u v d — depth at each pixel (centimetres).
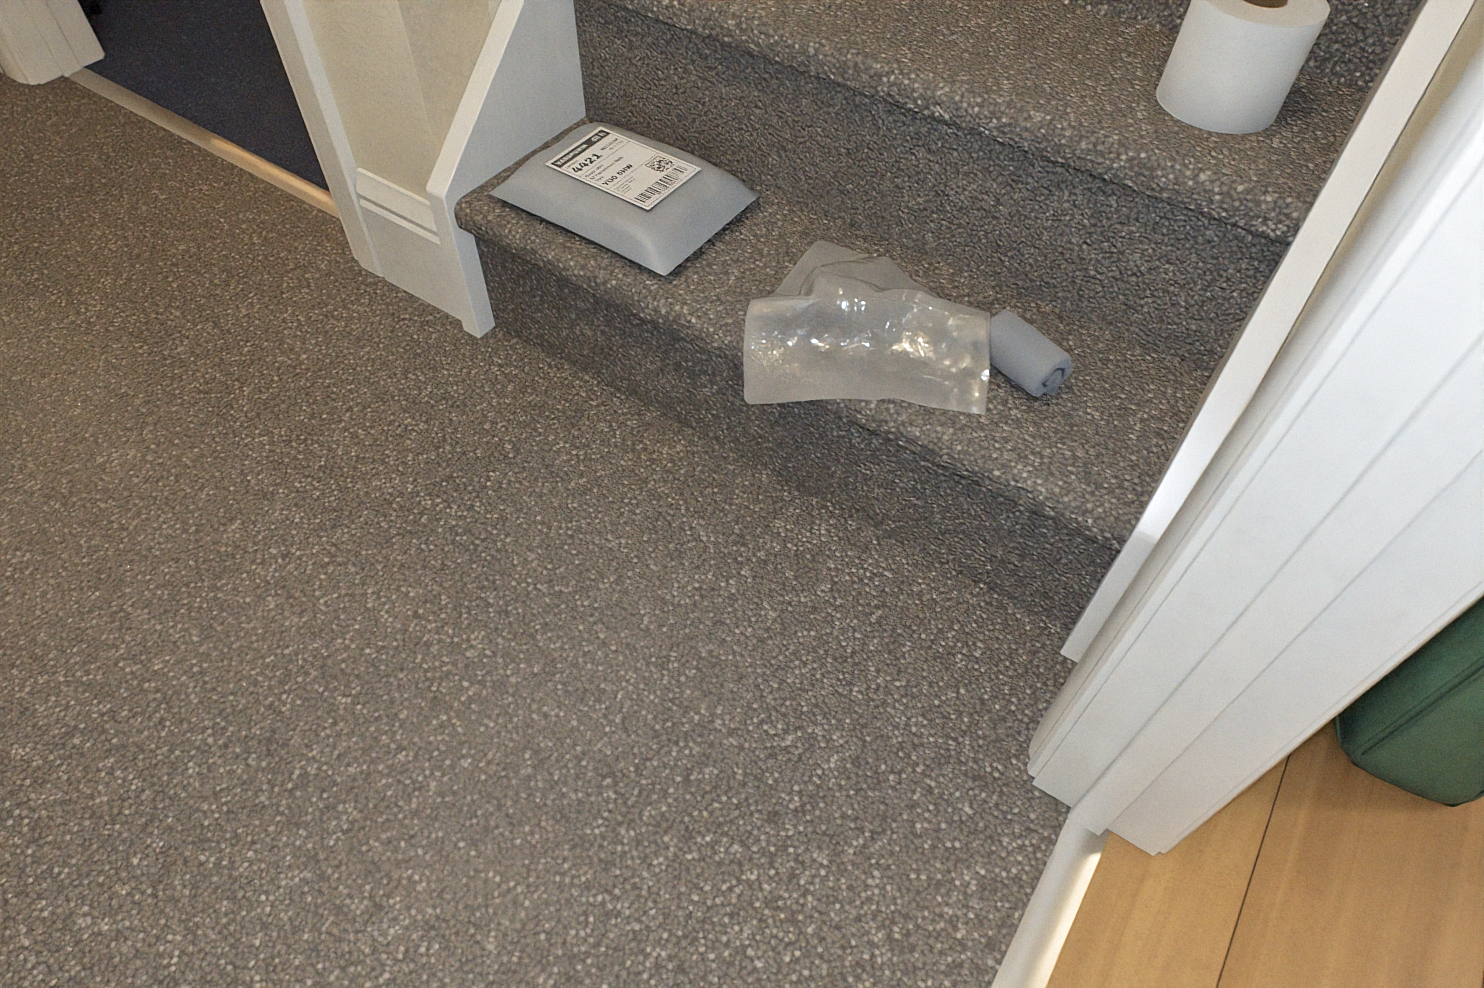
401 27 97.5
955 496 95.8
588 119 122.3
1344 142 83.3
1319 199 76.3
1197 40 82.1
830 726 92.0
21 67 160.4
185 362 121.2
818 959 78.8
